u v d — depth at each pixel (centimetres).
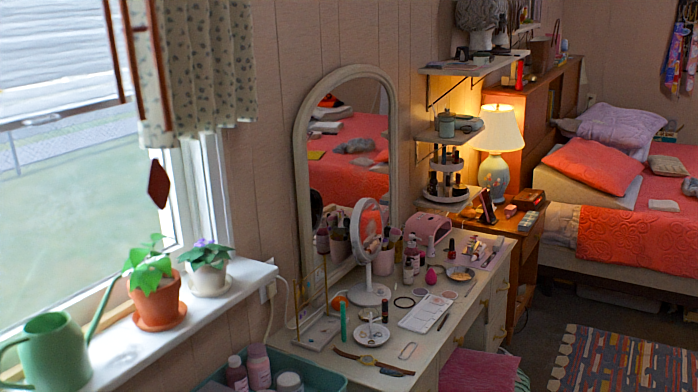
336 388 138.7
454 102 259.8
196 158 128.0
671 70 403.4
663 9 399.4
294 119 155.4
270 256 155.6
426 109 233.1
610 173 284.4
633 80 424.4
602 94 439.1
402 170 221.9
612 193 276.4
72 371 93.0
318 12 157.2
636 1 406.6
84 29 92.7
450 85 252.2
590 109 383.2
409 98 217.2
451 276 187.9
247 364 141.1
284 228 159.3
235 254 140.7
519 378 184.9
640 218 271.9
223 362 145.1
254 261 138.3
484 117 266.6
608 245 281.0
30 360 89.8
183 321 114.2
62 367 91.6
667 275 273.9
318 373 140.6
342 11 167.6
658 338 273.8
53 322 98.2
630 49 418.8
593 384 244.3
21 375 98.0
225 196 134.2
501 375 179.0
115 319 114.3
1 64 82.8
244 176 141.0
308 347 153.0
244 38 117.9
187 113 109.2
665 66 407.1
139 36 98.3
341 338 155.6
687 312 287.5
